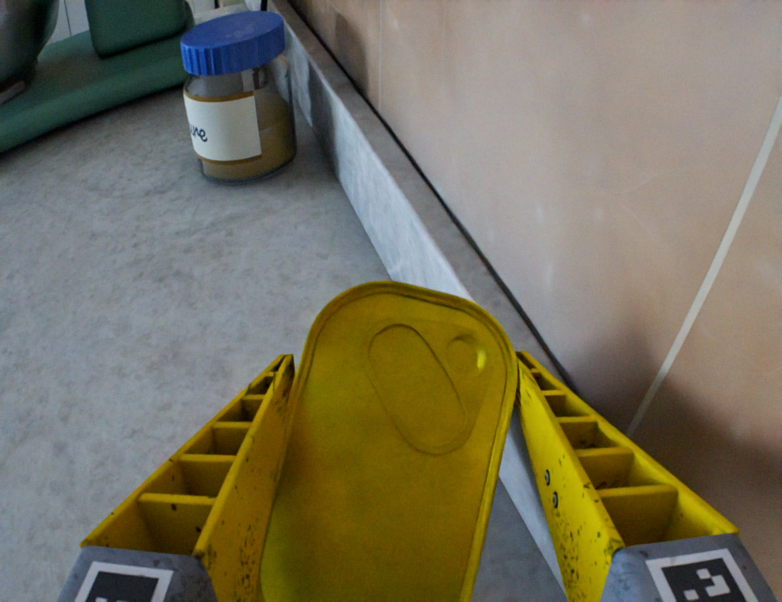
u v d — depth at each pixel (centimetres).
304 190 39.6
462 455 15.3
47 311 31.1
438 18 22.6
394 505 14.8
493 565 24.2
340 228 37.2
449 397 15.7
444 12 21.9
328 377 15.5
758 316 12.5
